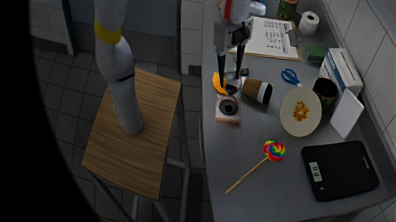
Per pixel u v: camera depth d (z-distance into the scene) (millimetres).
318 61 1143
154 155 660
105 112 658
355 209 690
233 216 549
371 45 977
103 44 473
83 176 842
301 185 701
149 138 694
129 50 585
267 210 601
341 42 1167
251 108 852
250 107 854
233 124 777
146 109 767
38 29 1113
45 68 1105
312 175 722
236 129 768
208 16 1104
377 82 923
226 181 621
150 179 591
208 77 873
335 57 996
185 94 1718
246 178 655
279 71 1030
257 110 856
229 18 646
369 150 882
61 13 1187
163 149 694
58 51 1278
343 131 884
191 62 1812
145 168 608
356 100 829
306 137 844
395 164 770
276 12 1308
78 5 1286
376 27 962
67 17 1236
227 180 625
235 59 985
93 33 1432
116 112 627
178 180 1225
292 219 604
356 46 1063
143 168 604
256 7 705
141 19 1557
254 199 613
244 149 726
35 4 1031
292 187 686
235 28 668
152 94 825
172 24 1670
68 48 1322
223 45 649
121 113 610
